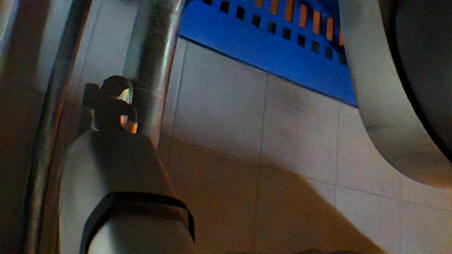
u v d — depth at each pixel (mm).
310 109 1291
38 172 783
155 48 420
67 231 191
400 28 213
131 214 173
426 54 197
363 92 225
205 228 1007
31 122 876
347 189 1260
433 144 198
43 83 920
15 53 904
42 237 799
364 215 1257
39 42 945
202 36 939
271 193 1132
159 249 168
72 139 915
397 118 209
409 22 209
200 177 1048
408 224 1329
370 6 232
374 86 219
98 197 175
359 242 1215
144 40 421
